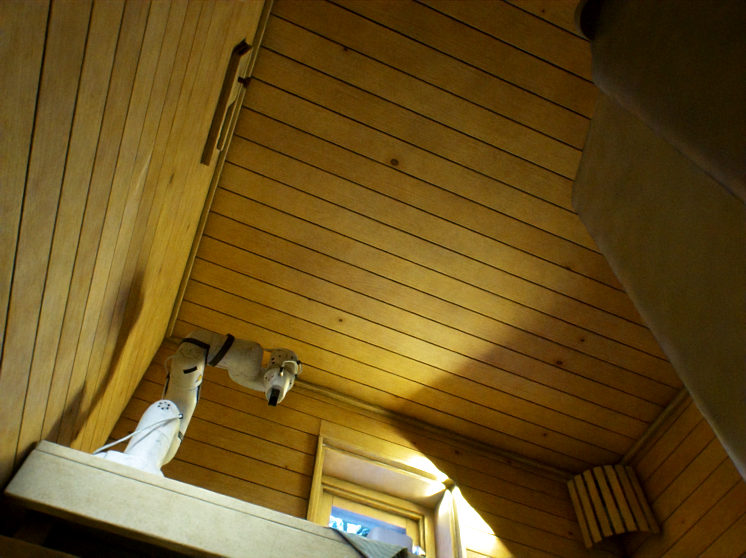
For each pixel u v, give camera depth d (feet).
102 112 2.569
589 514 7.462
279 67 5.872
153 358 7.099
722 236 1.148
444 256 6.800
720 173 1.110
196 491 3.600
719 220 1.163
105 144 2.753
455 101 5.968
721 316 1.124
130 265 4.153
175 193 4.759
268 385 5.065
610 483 7.640
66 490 3.265
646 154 1.505
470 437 8.096
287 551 3.484
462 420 7.957
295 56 5.817
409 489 7.381
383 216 6.591
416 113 6.047
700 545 6.554
